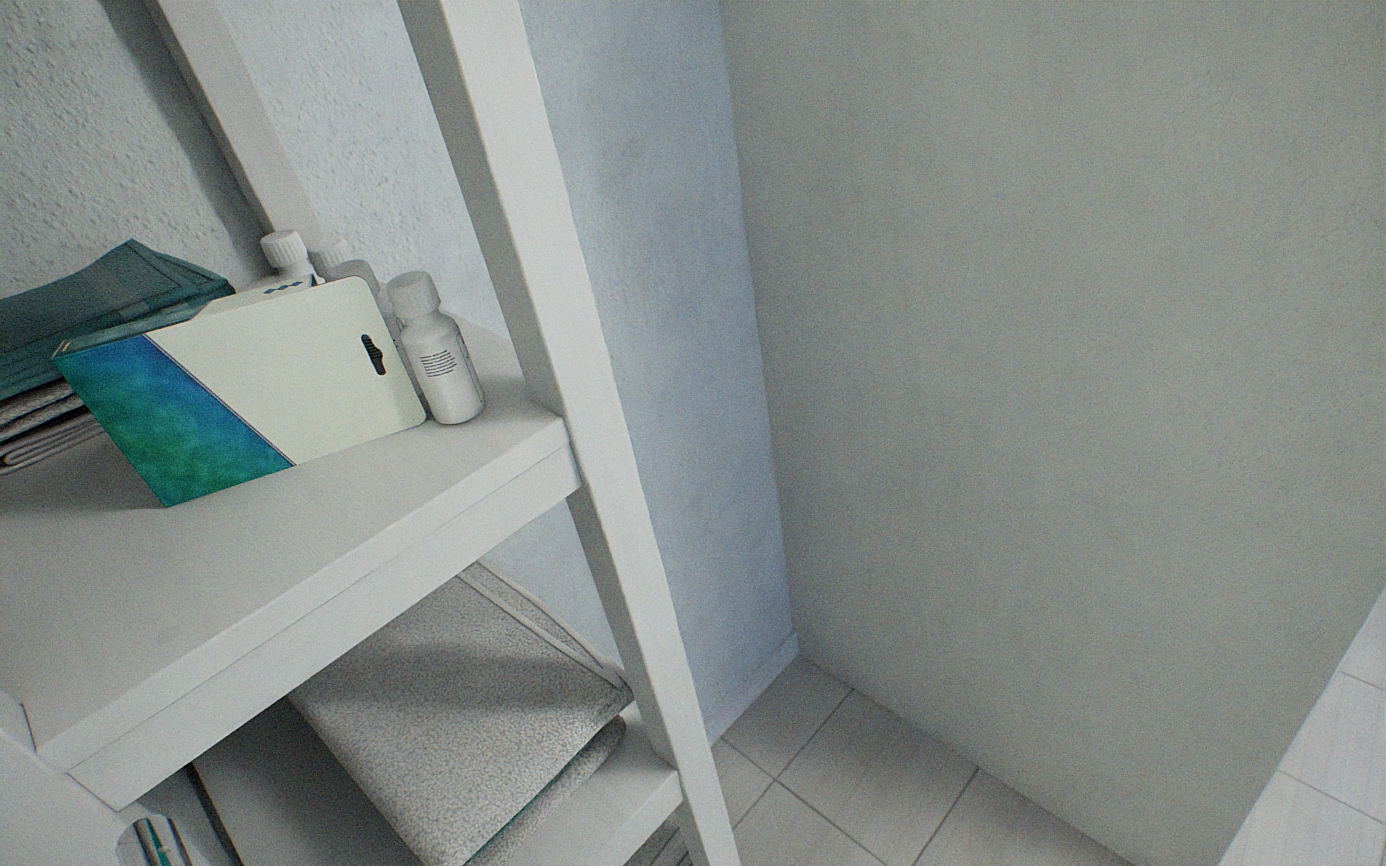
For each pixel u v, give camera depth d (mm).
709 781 699
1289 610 867
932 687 1463
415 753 603
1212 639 960
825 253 1074
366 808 665
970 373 1008
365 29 688
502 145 341
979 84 800
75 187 578
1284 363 736
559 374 410
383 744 610
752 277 1207
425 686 657
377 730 623
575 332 408
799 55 933
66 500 427
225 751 732
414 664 679
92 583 364
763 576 1554
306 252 500
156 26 582
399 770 587
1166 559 946
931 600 1323
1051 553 1074
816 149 990
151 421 381
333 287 383
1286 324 717
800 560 1554
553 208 372
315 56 666
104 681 312
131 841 260
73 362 354
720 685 1575
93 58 562
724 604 1479
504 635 690
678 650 586
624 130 935
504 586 747
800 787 1515
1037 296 882
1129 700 1117
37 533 405
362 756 598
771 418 1368
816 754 1568
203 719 334
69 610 351
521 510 430
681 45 954
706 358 1194
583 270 398
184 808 646
